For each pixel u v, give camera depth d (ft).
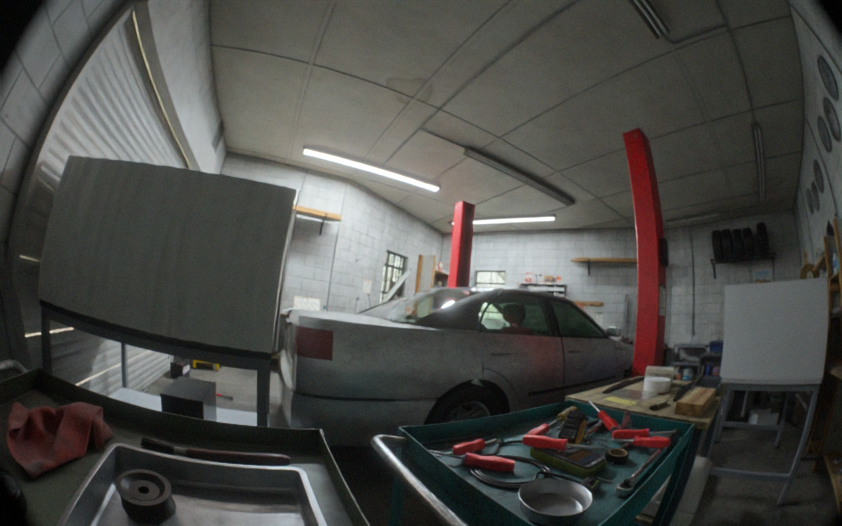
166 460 0.754
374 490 4.785
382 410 5.187
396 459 1.347
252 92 8.791
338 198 16.631
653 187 7.217
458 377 6.028
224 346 3.041
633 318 17.834
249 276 3.247
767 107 4.099
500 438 2.089
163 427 1.095
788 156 5.203
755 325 3.238
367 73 8.315
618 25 4.745
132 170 2.394
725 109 5.574
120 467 0.573
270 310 3.354
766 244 9.201
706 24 3.156
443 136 11.945
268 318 3.338
